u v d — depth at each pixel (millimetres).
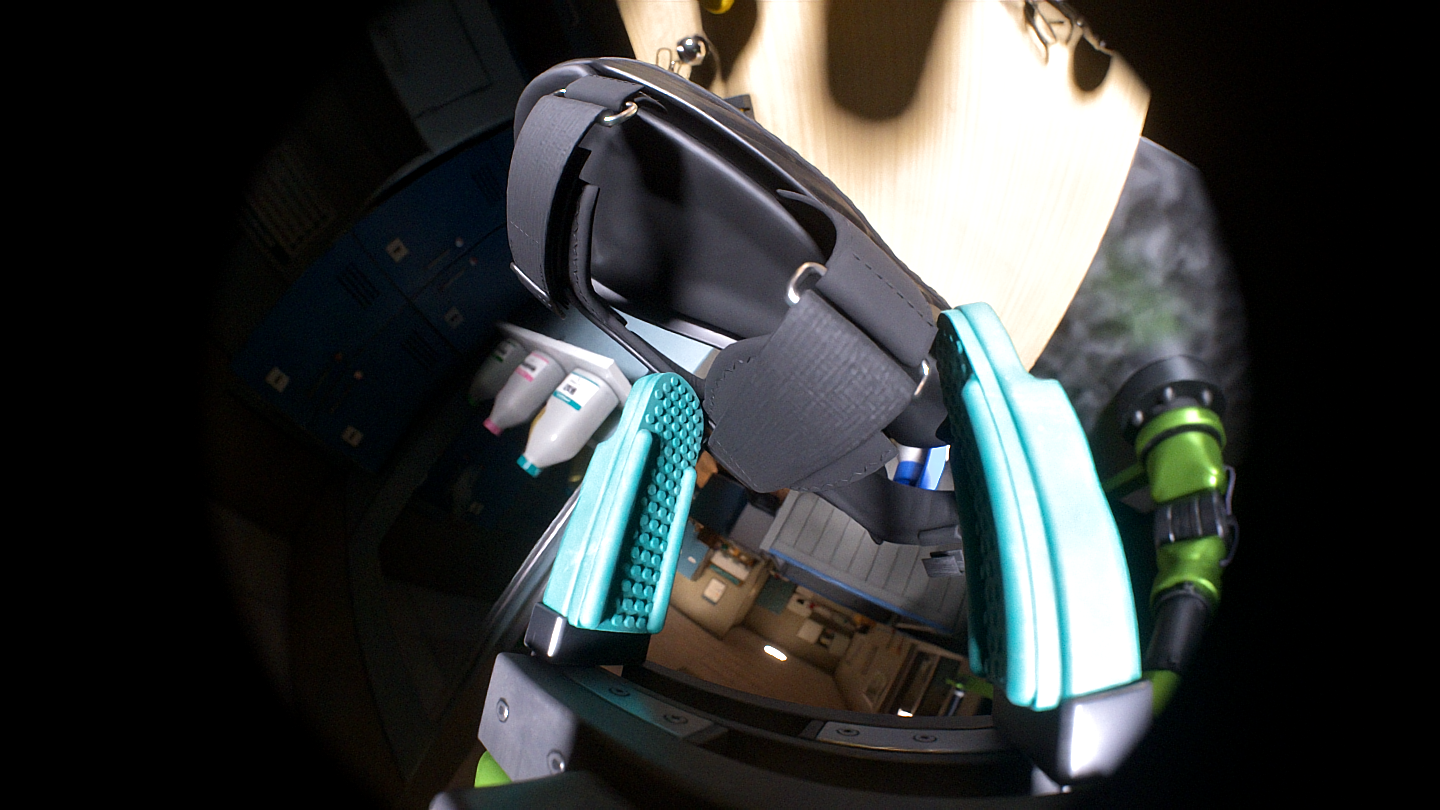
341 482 826
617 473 71
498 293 949
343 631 396
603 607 55
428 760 230
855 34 123
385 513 606
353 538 584
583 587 56
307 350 451
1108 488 290
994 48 83
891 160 194
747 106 204
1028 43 66
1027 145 119
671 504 84
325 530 670
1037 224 156
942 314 56
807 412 61
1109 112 62
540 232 76
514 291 999
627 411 84
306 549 642
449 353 864
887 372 53
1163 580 104
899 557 1429
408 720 264
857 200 240
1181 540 114
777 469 76
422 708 282
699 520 4407
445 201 665
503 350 656
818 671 6967
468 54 441
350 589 465
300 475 760
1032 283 192
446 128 535
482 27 411
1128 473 253
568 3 541
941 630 1133
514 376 566
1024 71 82
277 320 351
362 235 495
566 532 67
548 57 726
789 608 8800
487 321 950
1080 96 69
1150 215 116
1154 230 120
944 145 159
